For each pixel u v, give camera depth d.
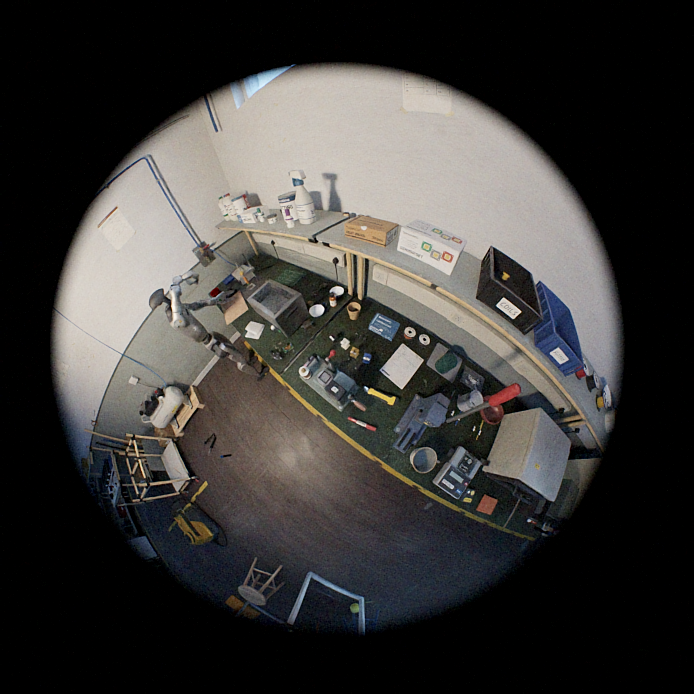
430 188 0.322
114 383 0.645
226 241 1.150
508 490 0.367
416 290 0.696
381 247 0.409
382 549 0.756
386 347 0.832
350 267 0.833
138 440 0.956
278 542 0.836
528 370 0.445
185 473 1.022
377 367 0.788
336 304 0.977
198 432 1.401
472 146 0.122
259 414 1.479
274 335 0.939
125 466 0.712
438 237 0.305
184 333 0.752
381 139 0.246
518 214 0.184
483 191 0.216
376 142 0.263
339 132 0.268
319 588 0.509
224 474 1.183
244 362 1.305
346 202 0.561
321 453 1.275
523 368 0.465
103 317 0.437
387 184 0.396
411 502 0.969
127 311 0.641
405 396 0.709
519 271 0.271
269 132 0.313
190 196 0.611
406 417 0.651
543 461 0.227
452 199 0.306
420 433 0.610
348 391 0.607
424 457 0.565
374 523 0.915
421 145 0.207
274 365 0.849
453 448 0.562
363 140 0.273
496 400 0.270
